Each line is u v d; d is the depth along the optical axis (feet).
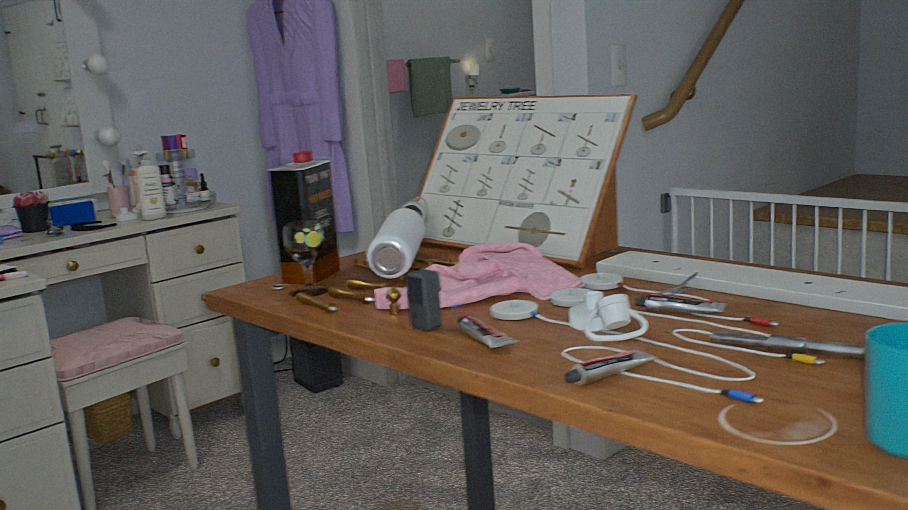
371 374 11.019
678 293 4.036
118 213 9.402
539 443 8.978
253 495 8.318
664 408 2.796
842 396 2.789
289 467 8.844
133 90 10.276
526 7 14.832
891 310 3.468
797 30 10.418
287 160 10.982
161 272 9.218
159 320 9.270
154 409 9.833
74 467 9.200
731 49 9.401
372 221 10.394
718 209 9.591
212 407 10.569
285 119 10.922
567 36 7.794
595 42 7.752
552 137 5.037
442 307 4.090
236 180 11.356
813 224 9.569
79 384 7.846
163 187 9.470
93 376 7.925
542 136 5.093
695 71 8.468
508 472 8.409
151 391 9.788
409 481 8.372
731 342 3.283
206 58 10.873
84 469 7.993
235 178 11.342
